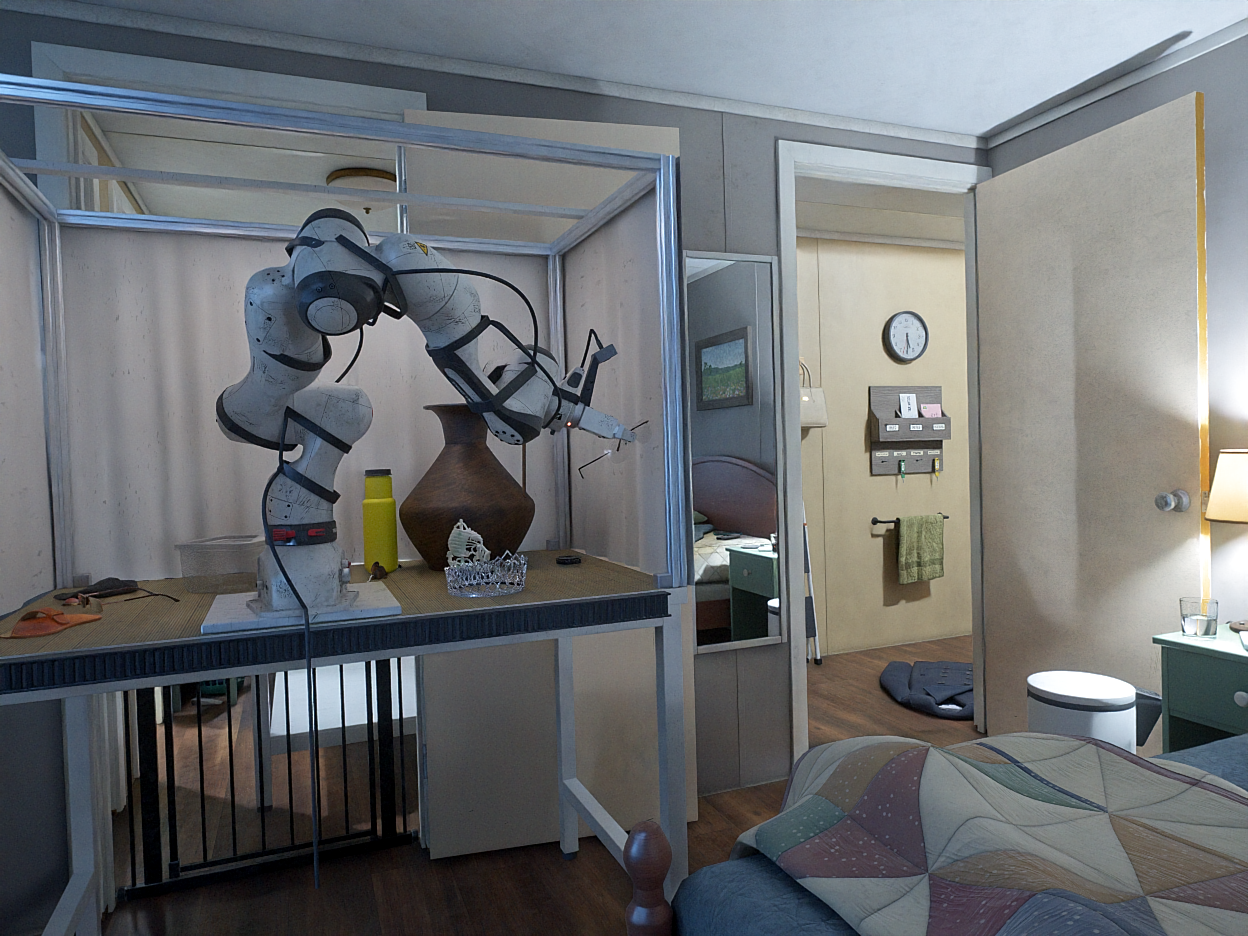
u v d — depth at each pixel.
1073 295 2.600
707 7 2.054
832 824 0.964
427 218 2.195
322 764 2.966
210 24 2.048
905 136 2.858
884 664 4.073
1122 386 2.448
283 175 3.183
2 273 1.548
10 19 1.903
